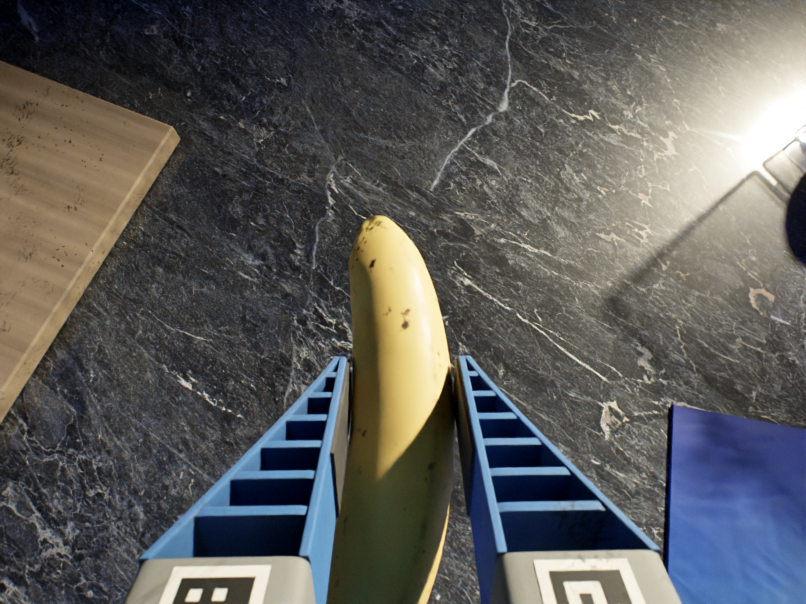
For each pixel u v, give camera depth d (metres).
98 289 0.363
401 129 0.414
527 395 0.356
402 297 0.172
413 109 0.420
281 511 0.113
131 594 0.095
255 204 0.388
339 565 0.154
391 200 0.395
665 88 0.438
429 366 0.165
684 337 0.374
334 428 0.140
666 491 0.341
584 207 0.401
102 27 0.429
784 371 0.370
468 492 0.139
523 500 0.127
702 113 0.432
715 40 0.456
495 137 0.416
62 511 0.321
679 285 0.385
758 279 0.390
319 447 0.132
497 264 0.383
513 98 0.427
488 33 0.446
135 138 0.381
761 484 0.343
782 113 0.436
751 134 0.428
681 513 0.335
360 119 0.414
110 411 0.339
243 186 0.392
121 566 0.313
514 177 0.406
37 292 0.344
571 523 0.116
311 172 0.398
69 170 0.371
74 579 0.310
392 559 0.150
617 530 0.112
